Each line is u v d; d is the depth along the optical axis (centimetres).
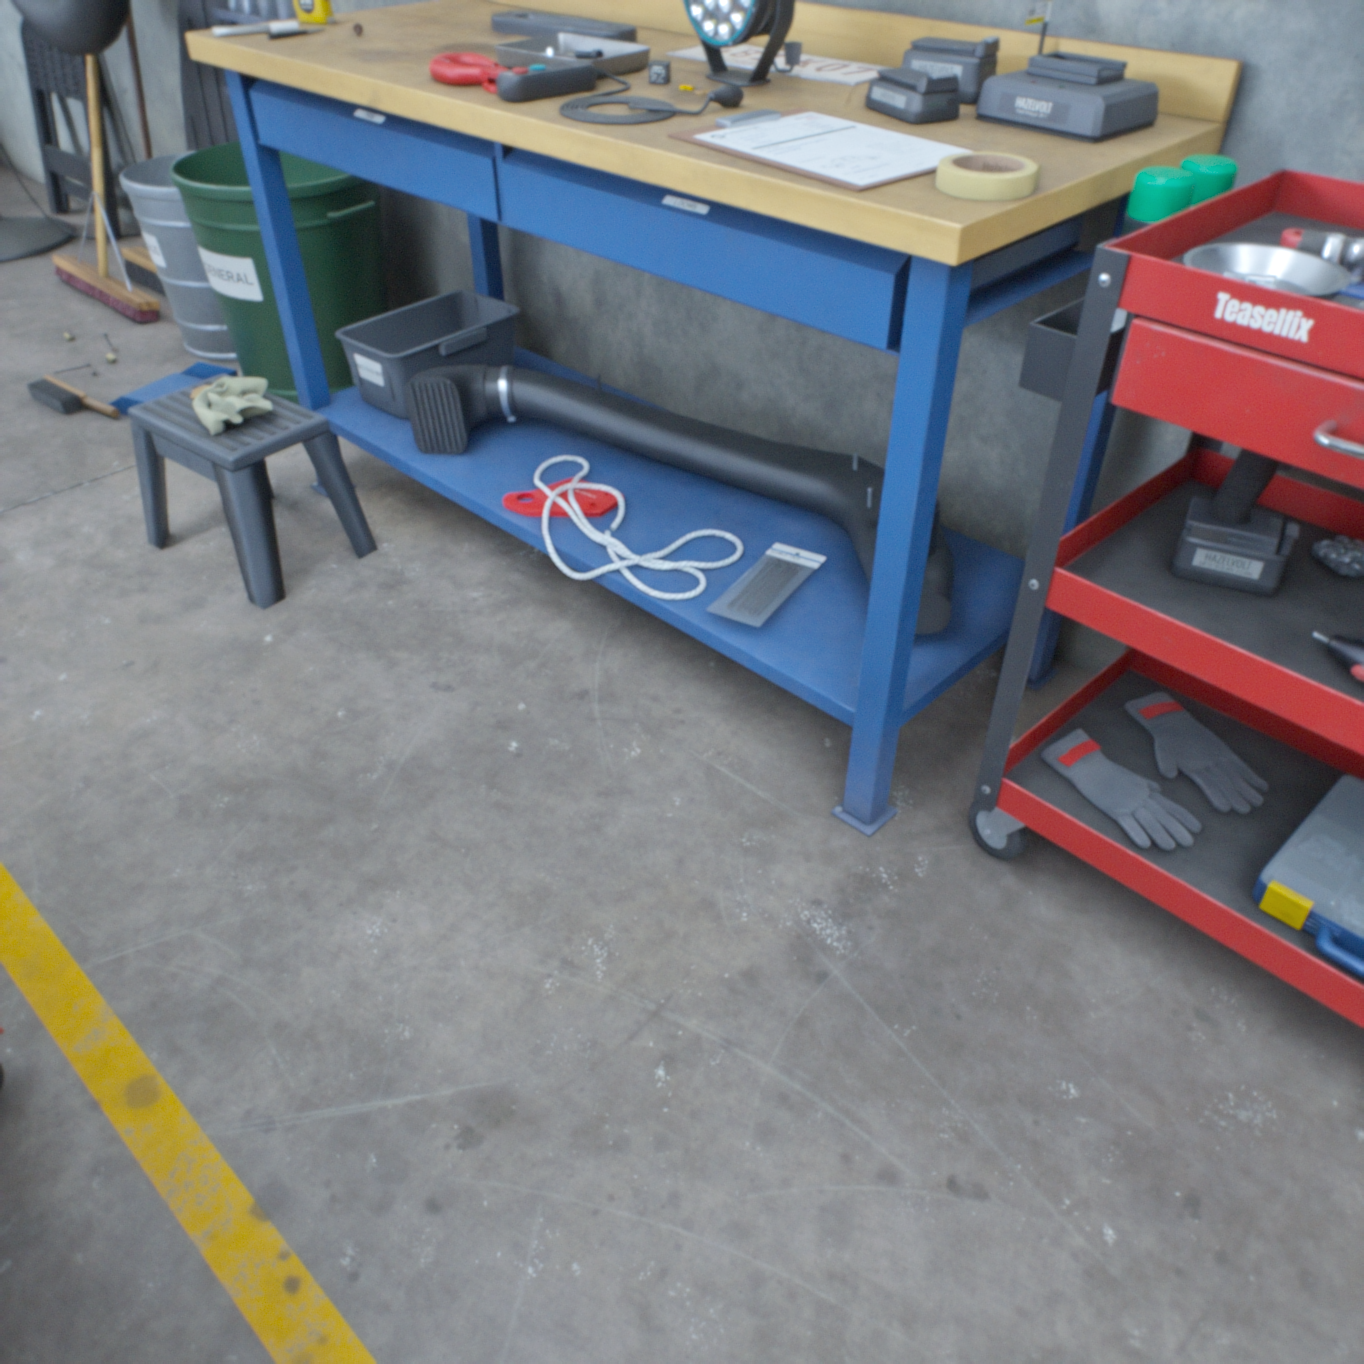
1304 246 120.5
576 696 196.0
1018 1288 118.7
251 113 204.0
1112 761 162.1
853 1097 136.0
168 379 300.2
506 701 195.0
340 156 189.3
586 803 175.4
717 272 142.1
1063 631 201.4
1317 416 102.5
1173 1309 117.1
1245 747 164.5
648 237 147.7
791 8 153.8
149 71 345.6
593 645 207.7
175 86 338.4
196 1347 114.2
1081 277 169.8
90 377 302.0
